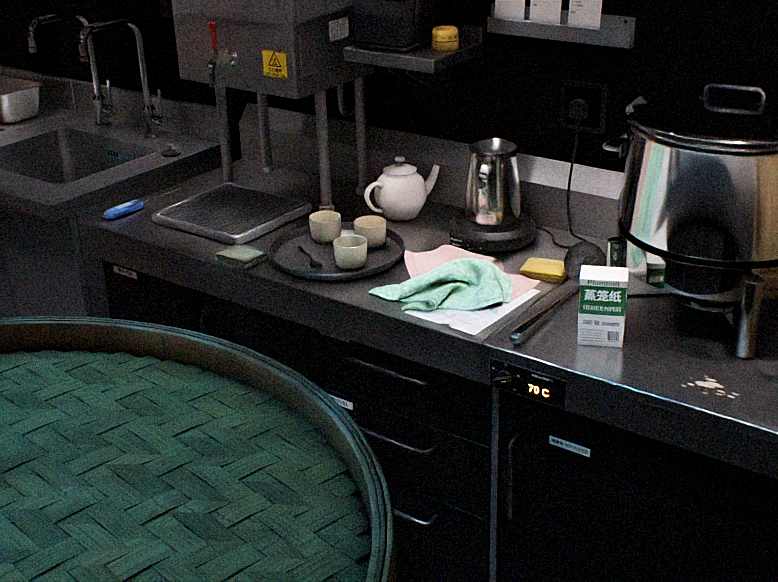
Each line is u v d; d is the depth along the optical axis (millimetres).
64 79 3461
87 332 773
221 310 2518
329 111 2867
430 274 2198
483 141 2438
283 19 2389
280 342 2434
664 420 1845
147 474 615
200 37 2563
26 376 733
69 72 3463
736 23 2148
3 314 3125
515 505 2183
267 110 2887
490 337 2041
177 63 3149
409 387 2241
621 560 2069
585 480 2051
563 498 2100
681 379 1880
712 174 1833
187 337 746
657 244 1946
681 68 2249
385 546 536
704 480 1891
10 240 2960
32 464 623
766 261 1890
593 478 2037
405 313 2143
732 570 1924
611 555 2079
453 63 2424
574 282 2252
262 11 2418
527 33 2408
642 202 1953
